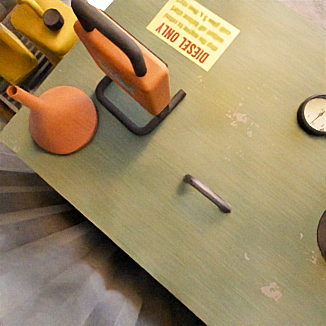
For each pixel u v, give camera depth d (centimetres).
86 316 32.8
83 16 23.7
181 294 37.7
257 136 39.6
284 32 41.4
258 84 40.7
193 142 40.4
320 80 39.9
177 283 37.9
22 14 59.8
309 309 35.9
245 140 39.7
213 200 33.8
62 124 37.1
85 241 49.2
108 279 44.1
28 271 30.9
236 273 37.4
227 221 38.4
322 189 37.8
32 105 32.4
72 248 43.4
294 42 41.0
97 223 40.2
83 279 37.2
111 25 22.7
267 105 40.1
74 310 31.0
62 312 28.9
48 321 26.2
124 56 27.2
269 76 40.7
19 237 36.5
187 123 40.9
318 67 40.2
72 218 55.1
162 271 38.3
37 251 36.0
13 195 44.5
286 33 41.3
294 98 39.9
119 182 40.7
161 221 39.3
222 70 41.5
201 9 43.2
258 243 37.6
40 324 25.2
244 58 41.5
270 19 41.9
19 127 43.5
